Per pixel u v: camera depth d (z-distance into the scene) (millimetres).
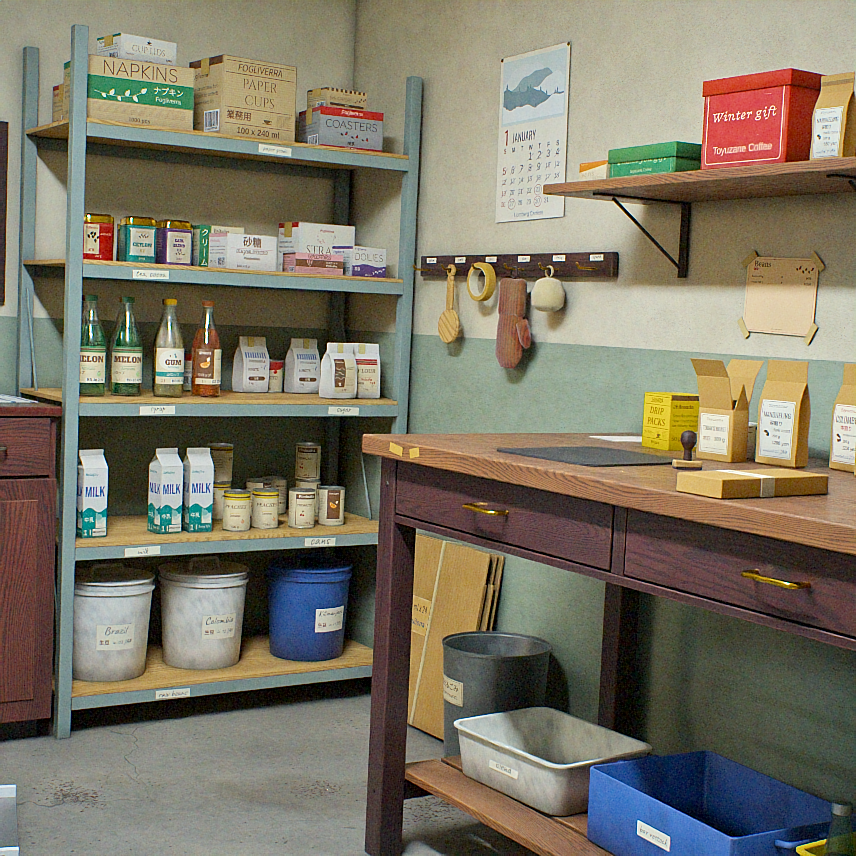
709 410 2747
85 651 3854
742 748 3091
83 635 3849
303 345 4360
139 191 4180
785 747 2986
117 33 3734
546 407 3678
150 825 3143
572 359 3586
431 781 2951
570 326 3594
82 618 3843
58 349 4092
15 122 3969
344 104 4117
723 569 2132
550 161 3653
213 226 4134
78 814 3190
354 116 4094
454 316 3936
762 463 2707
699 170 2756
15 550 3607
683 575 2206
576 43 3569
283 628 4197
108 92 3698
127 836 3072
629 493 2264
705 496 2139
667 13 3285
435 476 2804
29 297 3992
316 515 4397
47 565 3660
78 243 3636
